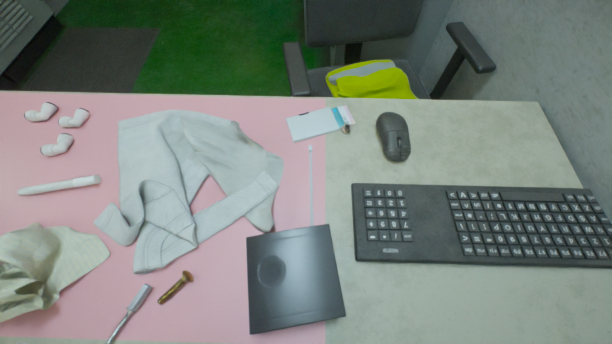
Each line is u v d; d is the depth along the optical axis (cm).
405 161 50.0
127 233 40.5
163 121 51.6
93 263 40.6
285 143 51.9
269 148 51.3
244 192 45.9
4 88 154.8
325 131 52.7
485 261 39.4
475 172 48.9
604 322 37.2
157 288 39.1
